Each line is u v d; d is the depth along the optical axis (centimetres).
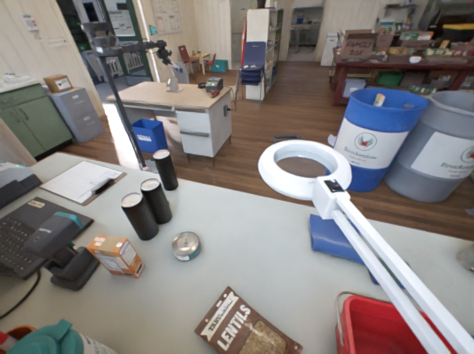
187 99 208.5
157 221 68.1
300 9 938.6
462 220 169.1
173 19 516.0
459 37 317.0
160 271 57.0
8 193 79.4
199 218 71.3
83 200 80.1
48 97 259.1
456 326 15.9
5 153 180.0
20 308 50.9
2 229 68.6
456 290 50.3
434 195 178.7
